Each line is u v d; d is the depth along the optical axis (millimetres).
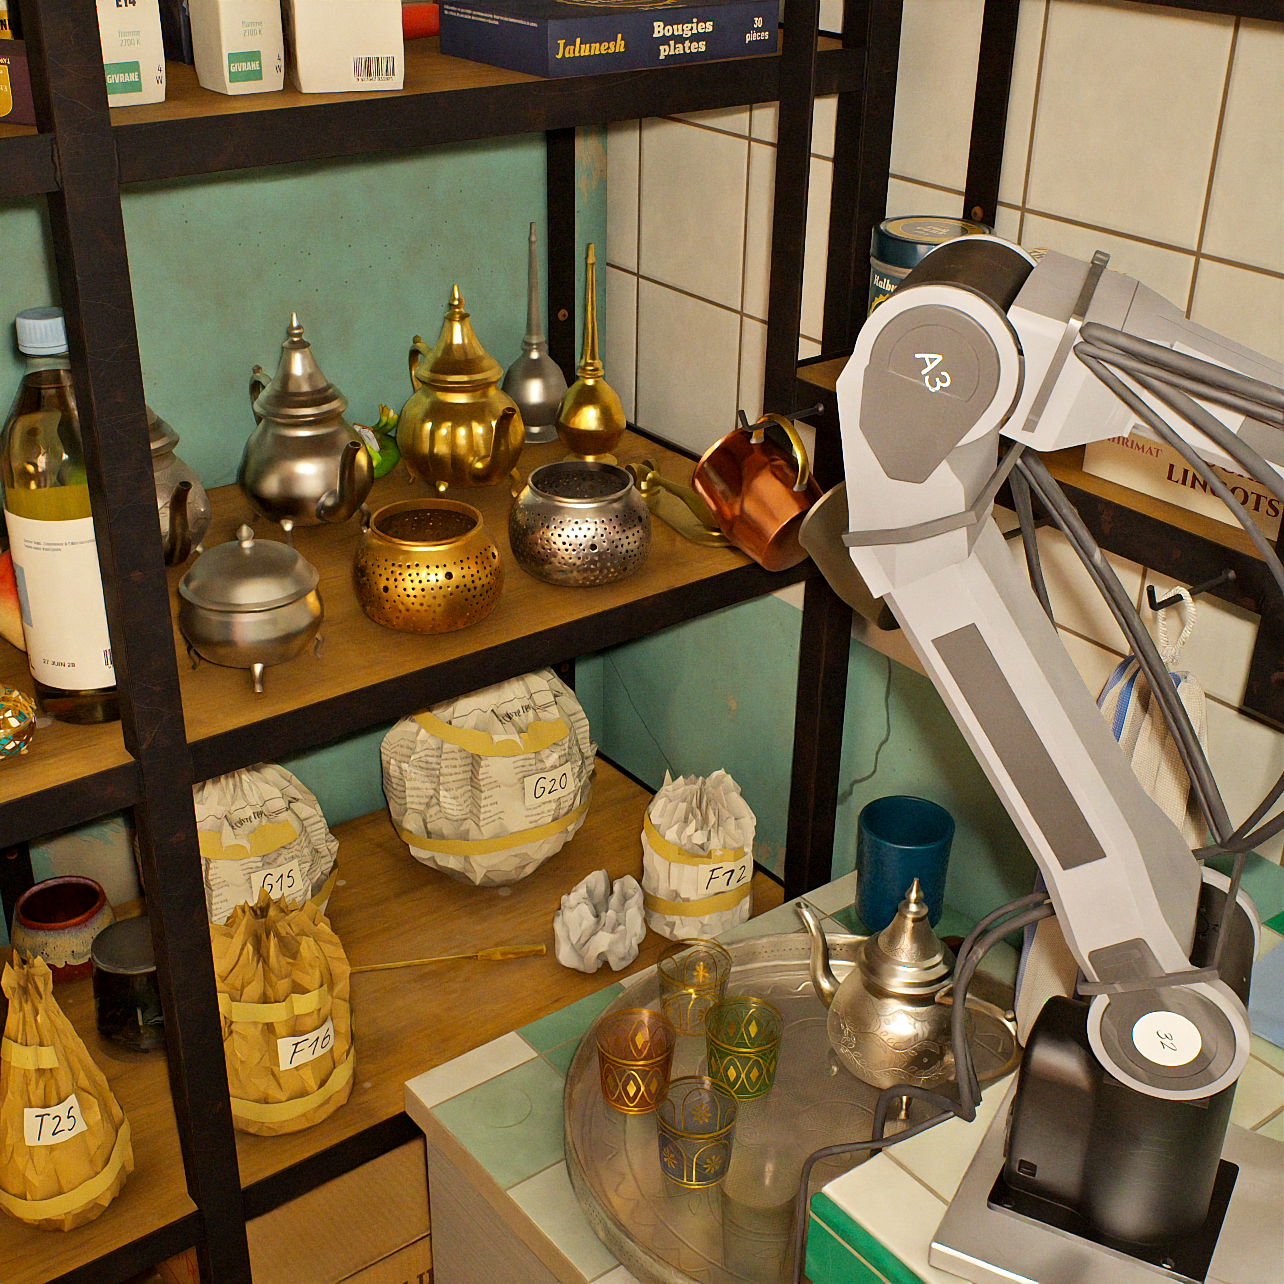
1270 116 1056
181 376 1420
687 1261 1131
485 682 1216
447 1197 1300
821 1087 1281
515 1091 1275
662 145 1530
